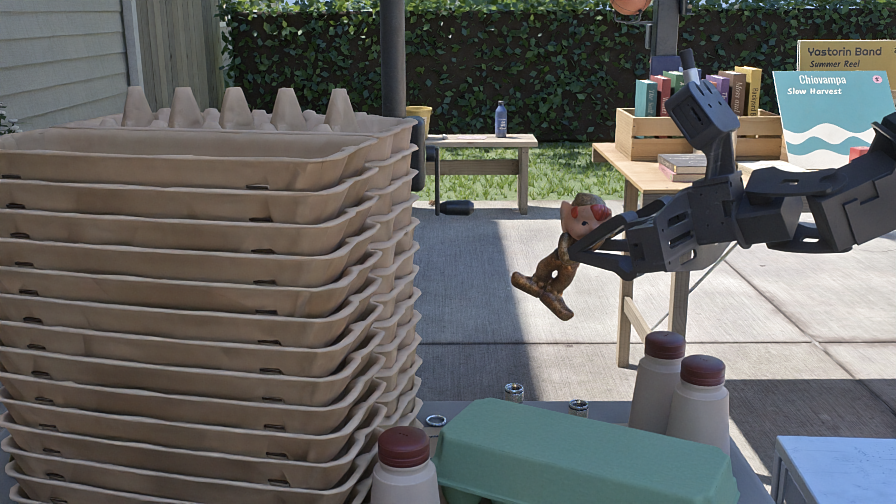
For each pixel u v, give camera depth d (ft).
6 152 2.024
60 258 2.080
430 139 16.648
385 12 4.547
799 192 2.029
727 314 11.211
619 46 24.926
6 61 12.192
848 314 11.184
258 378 2.010
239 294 1.975
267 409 2.038
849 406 8.603
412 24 24.922
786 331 10.609
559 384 9.149
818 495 2.666
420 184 4.732
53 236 2.075
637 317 8.718
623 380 9.238
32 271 2.094
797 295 11.936
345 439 2.082
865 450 2.936
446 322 10.985
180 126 2.447
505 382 9.206
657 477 2.151
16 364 2.214
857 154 7.056
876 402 8.687
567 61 25.184
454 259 13.759
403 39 4.609
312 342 1.980
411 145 2.487
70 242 2.071
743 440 7.939
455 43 25.060
